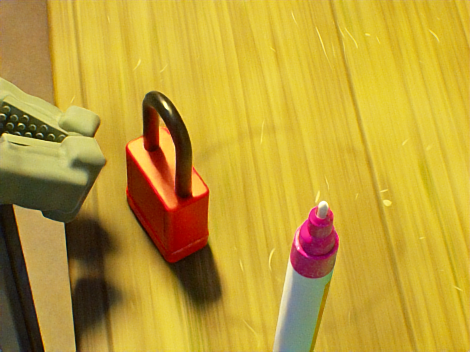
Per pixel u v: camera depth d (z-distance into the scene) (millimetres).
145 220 529
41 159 474
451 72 590
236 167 557
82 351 508
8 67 1681
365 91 582
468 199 554
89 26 595
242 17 602
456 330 520
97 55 586
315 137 567
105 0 604
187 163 473
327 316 521
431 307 525
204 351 510
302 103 577
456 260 537
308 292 419
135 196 529
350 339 516
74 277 526
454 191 556
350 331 518
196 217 507
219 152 561
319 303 429
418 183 557
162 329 514
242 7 605
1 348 891
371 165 561
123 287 524
